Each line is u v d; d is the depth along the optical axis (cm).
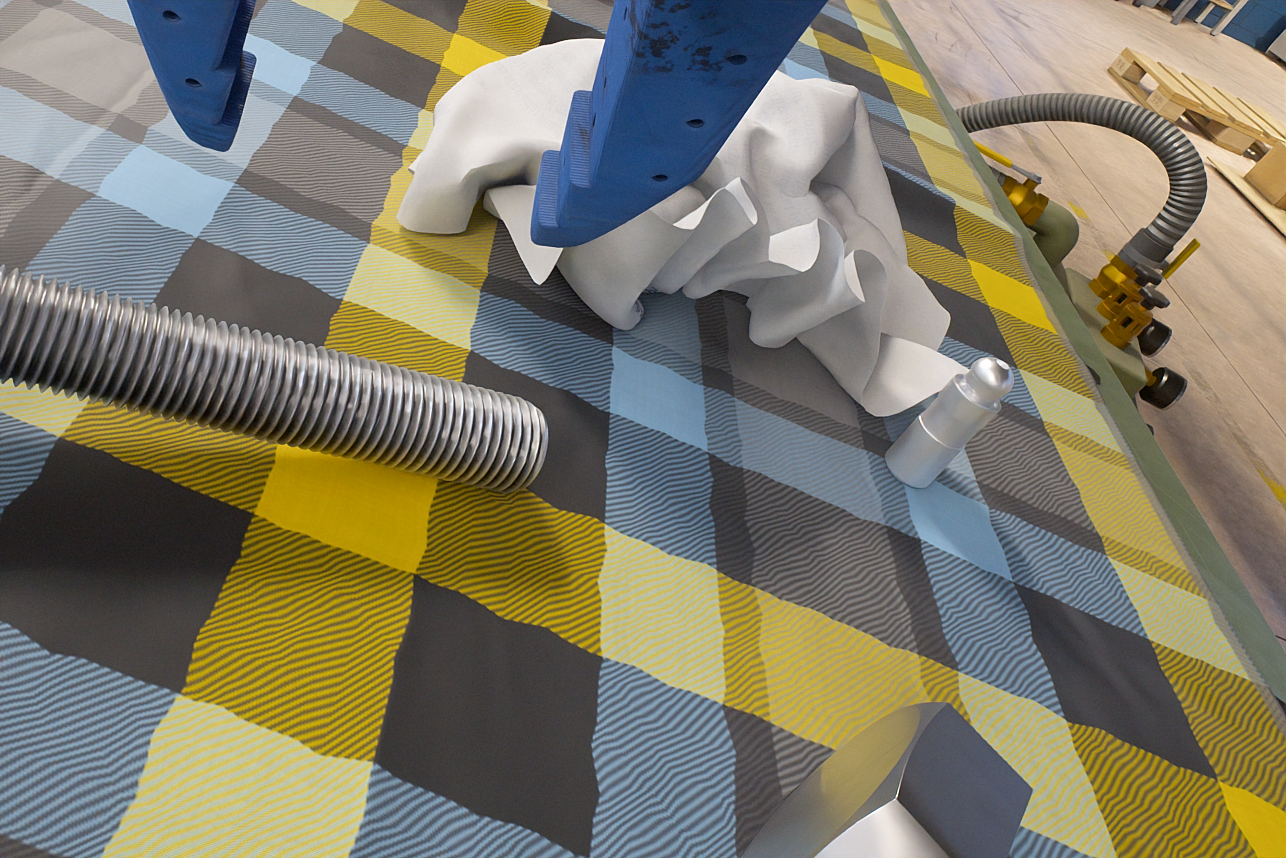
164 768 13.8
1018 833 18.1
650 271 23.2
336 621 16.5
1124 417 32.5
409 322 23.2
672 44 9.4
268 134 27.2
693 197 27.3
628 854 15.2
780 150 27.0
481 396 19.1
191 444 18.3
